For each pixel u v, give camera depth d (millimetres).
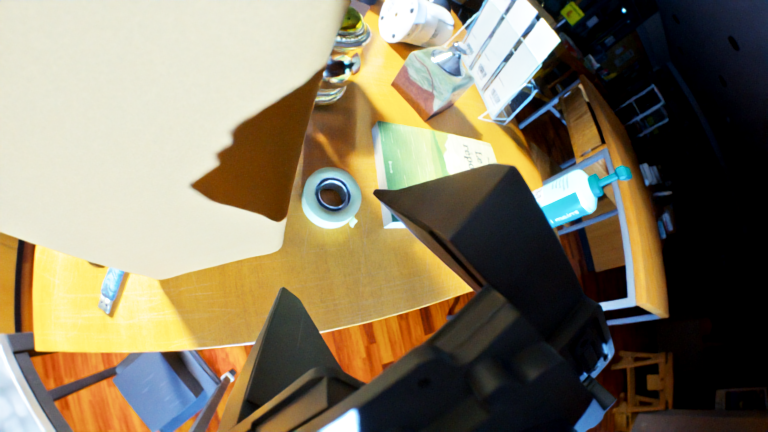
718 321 3203
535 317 58
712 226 5764
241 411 52
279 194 100
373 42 371
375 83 337
